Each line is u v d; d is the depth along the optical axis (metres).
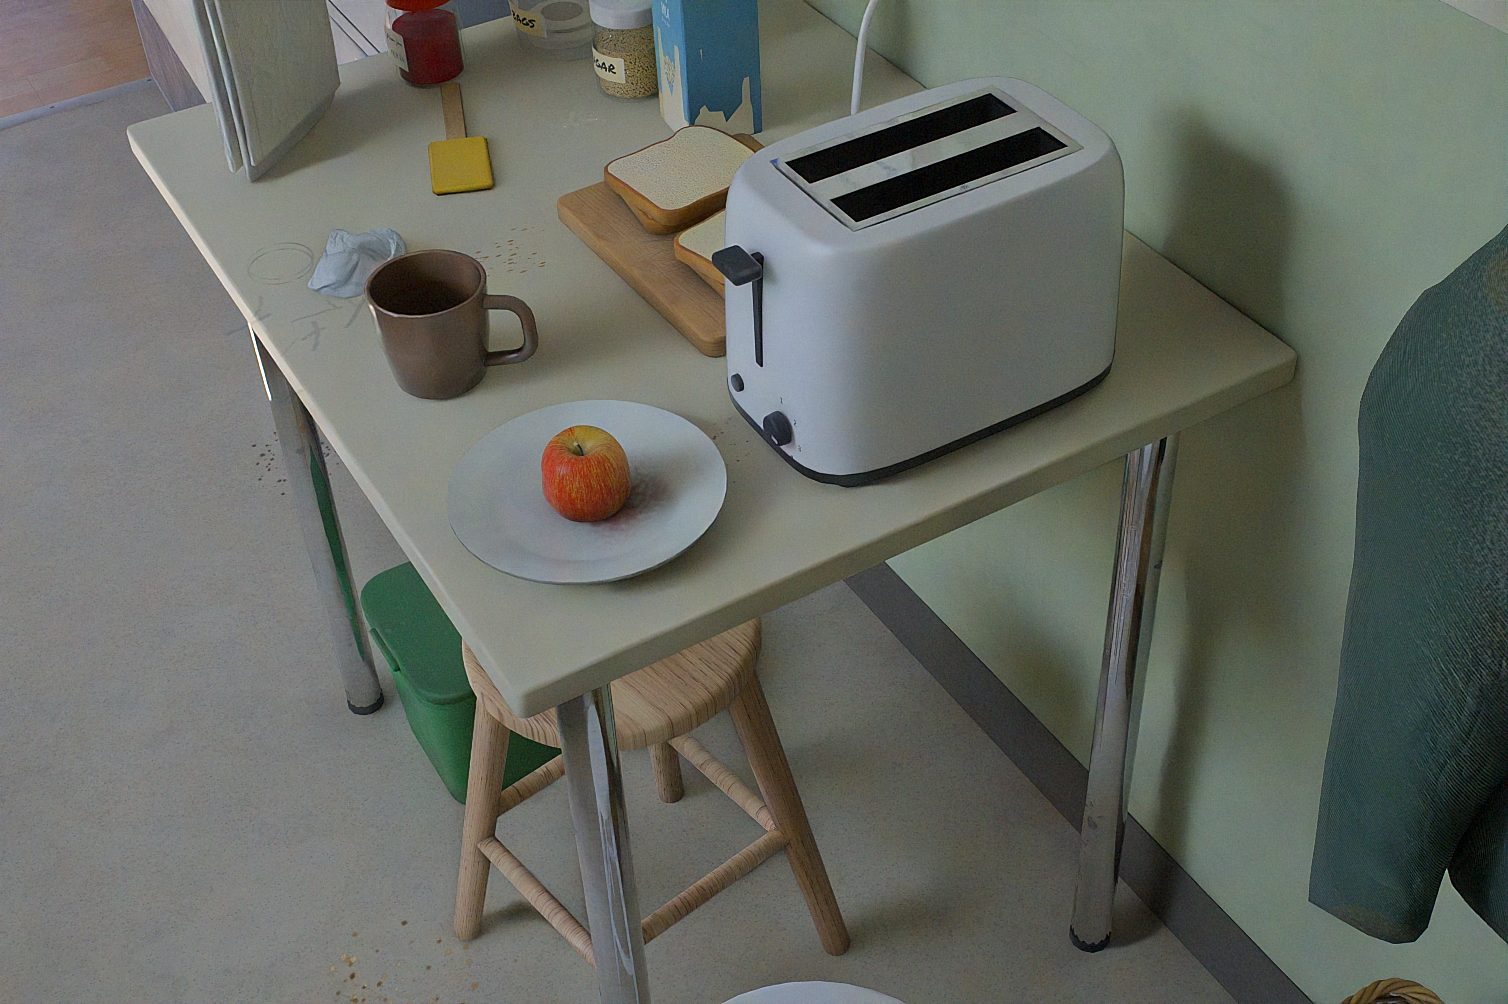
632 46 1.683
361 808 2.051
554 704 1.176
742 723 1.664
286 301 1.485
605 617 1.203
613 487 1.247
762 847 1.751
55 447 2.550
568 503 1.247
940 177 1.254
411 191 1.604
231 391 2.632
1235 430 1.499
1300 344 1.391
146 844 2.024
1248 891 1.738
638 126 1.675
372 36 1.994
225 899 1.965
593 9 1.661
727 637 1.597
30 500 2.467
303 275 1.513
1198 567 1.616
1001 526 1.898
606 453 1.244
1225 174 1.396
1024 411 1.321
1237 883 1.750
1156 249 1.503
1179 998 1.834
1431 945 1.521
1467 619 1.124
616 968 1.465
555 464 1.241
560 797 2.054
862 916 1.920
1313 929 1.665
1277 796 1.638
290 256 1.534
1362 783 1.244
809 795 2.044
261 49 1.562
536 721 1.533
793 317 1.215
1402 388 1.086
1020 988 1.849
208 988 1.882
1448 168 1.202
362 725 2.144
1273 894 1.702
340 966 1.896
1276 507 1.489
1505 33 1.124
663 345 1.423
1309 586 1.489
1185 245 1.469
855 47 1.773
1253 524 1.524
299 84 1.633
